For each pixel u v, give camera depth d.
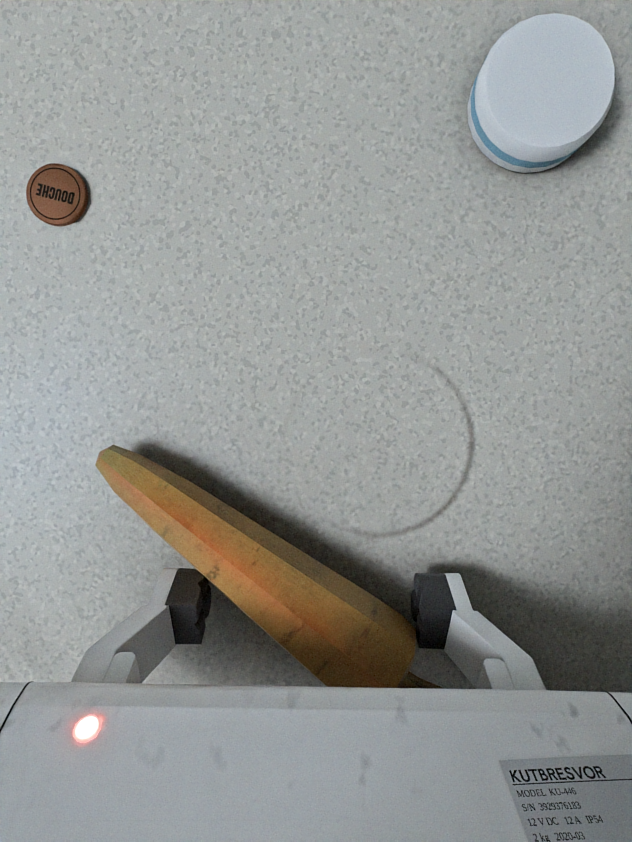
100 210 0.163
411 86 0.159
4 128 0.162
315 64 0.159
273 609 0.143
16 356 0.167
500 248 0.162
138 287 0.164
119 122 0.161
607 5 0.157
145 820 0.088
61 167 0.160
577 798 0.092
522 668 0.125
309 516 0.168
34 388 0.167
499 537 0.168
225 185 0.162
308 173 0.161
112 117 0.161
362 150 0.161
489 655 0.132
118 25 0.159
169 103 0.161
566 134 0.144
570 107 0.143
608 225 0.161
